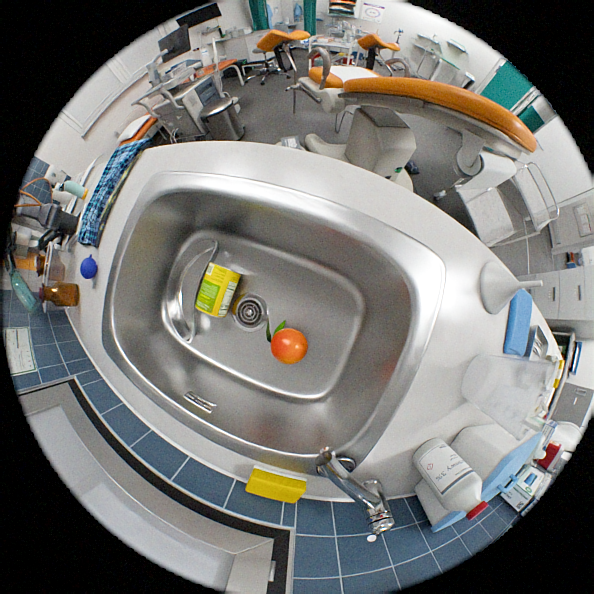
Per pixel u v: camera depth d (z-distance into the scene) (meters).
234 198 0.221
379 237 0.215
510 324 0.204
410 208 0.220
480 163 0.232
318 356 0.388
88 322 0.211
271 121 1.153
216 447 0.205
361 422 0.219
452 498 0.069
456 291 0.216
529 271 1.115
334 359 0.386
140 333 0.284
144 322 0.308
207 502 0.118
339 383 0.365
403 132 0.598
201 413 0.220
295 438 0.244
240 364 0.385
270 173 0.221
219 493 0.147
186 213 0.299
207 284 0.322
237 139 1.110
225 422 0.228
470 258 0.218
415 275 0.214
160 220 0.274
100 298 0.213
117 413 0.162
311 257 0.368
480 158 0.222
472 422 0.206
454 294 0.215
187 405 0.219
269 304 0.397
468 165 0.270
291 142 1.060
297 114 1.158
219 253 0.396
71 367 0.124
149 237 0.271
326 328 0.391
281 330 0.347
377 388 0.229
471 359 0.212
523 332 0.203
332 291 0.392
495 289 0.189
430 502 0.125
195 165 0.223
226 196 0.221
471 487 0.063
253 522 0.112
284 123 1.151
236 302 0.395
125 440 0.126
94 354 0.208
